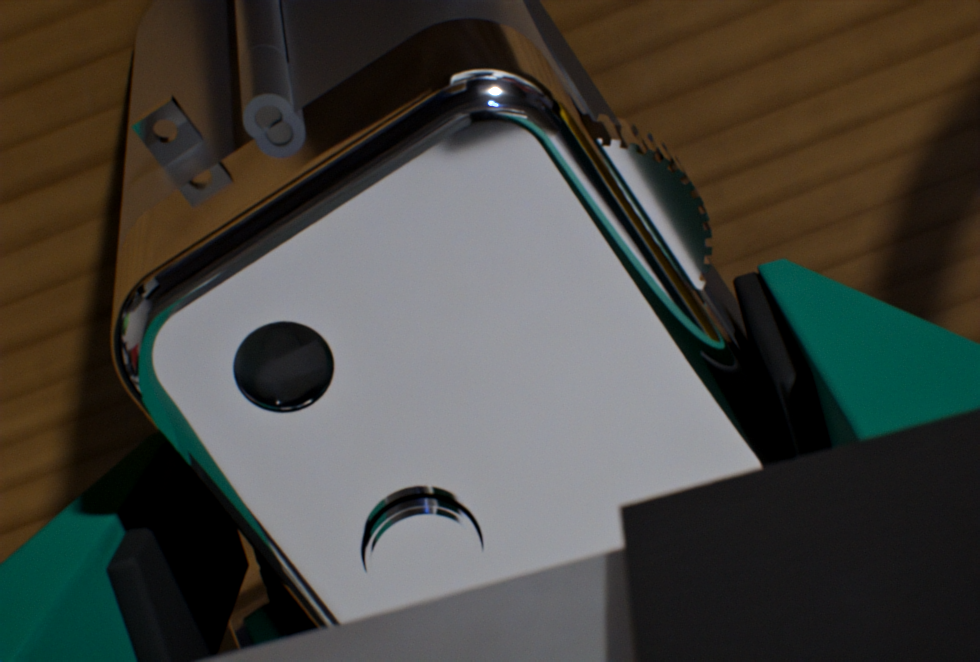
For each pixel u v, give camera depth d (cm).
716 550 5.2
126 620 14.2
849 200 21.2
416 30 14.5
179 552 15.3
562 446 14.3
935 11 20.5
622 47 20.3
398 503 14.3
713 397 14.2
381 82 14.1
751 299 16.1
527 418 14.2
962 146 21.1
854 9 20.5
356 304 13.7
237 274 13.6
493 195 13.6
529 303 13.9
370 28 15.1
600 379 14.1
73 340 20.8
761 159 20.9
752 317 15.6
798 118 20.8
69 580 13.4
